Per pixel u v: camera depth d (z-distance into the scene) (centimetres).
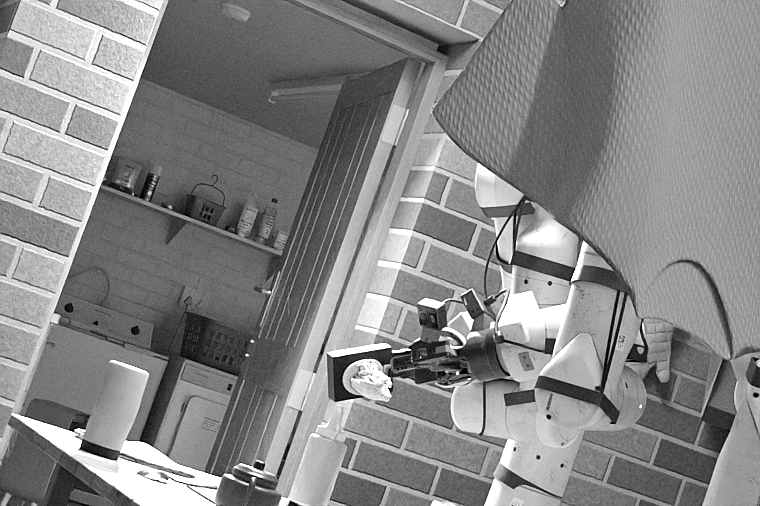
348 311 415.0
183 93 871.7
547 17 162.0
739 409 219.5
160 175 875.3
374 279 415.8
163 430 822.5
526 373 241.8
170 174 877.4
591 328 224.9
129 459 250.4
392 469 407.3
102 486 211.3
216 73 772.0
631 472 434.8
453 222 410.2
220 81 791.1
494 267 415.4
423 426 410.0
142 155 870.8
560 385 224.4
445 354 242.9
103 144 374.3
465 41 417.4
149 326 866.8
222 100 849.3
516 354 240.6
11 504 732.4
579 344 224.8
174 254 880.7
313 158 909.0
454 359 245.3
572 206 152.8
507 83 161.2
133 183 856.7
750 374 218.4
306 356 423.1
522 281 272.8
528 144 160.4
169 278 880.3
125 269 870.5
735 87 165.4
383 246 417.9
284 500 277.3
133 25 375.6
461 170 410.3
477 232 413.0
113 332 853.6
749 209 166.5
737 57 165.4
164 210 852.3
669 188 159.3
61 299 846.6
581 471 428.7
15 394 369.5
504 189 274.4
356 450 403.1
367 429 404.0
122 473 227.3
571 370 224.3
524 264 271.9
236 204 892.9
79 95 371.5
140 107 869.0
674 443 439.6
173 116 876.3
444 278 410.1
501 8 412.3
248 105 836.1
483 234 413.7
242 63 722.0
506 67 161.7
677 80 158.6
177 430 823.5
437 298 409.6
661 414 437.5
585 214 151.5
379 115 439.4
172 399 829.7
